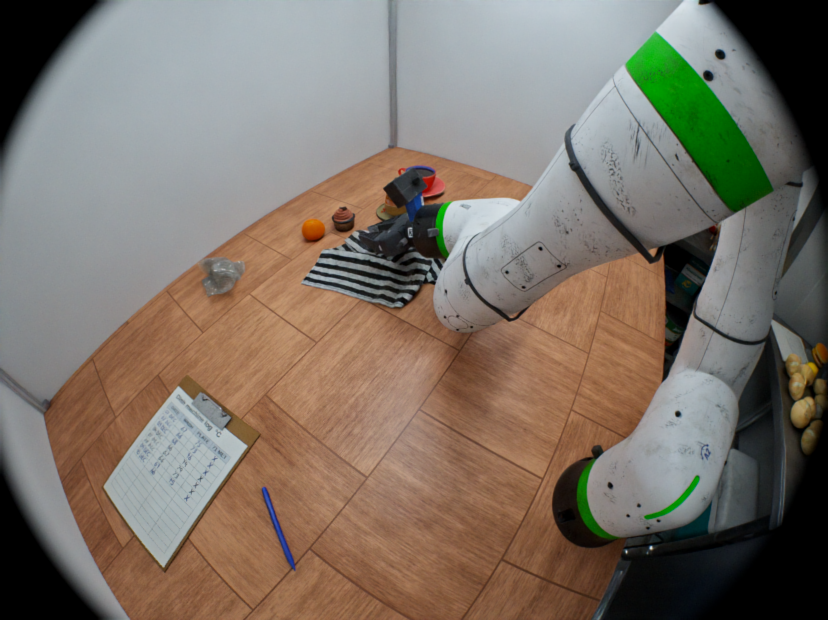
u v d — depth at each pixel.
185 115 0.544
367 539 0.374
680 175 0.117
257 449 0.458
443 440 0.478
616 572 0.655
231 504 0.391
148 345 0.585
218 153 0.677
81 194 0.411
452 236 0.483
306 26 0.652
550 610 0.284
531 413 0.504
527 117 0.893
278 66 0.672
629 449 0.276
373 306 0.665
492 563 0.346
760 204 0.163
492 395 0.529
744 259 0.202
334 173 1.086
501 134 0.991
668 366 1.305
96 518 0.313
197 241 0.747
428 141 1.182
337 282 0.708
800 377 0.414
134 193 0.530
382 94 1.067
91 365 0.534
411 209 0.539
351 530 0.383
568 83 0.734
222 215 0.782
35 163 0.279
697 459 0.199
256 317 0.644
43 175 0.308
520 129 0.938
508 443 0.471
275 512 0.392
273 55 0.638
